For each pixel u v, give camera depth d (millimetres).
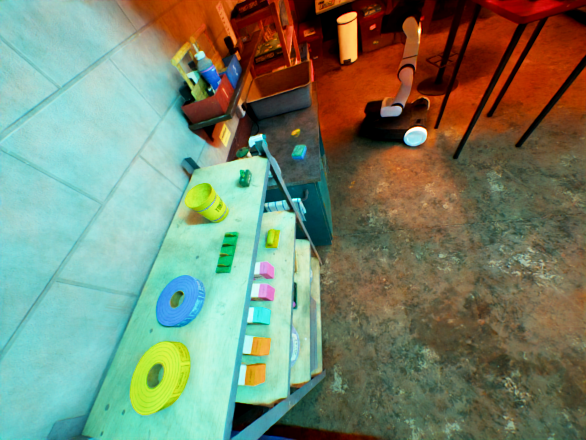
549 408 1002
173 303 502
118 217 567
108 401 438
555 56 2211
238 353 419
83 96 520
